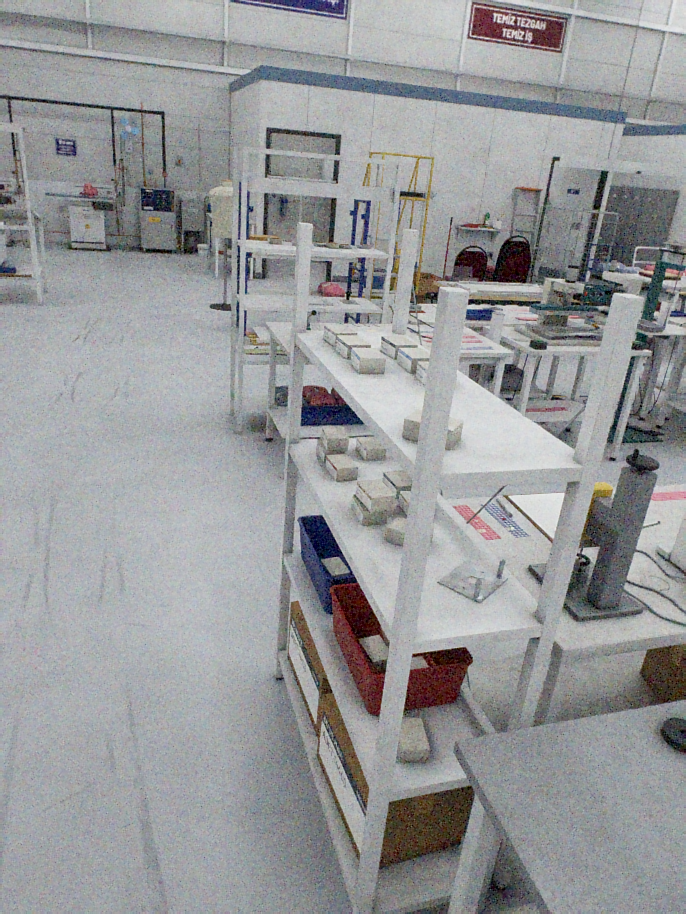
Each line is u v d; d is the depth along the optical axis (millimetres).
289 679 2287
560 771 1223
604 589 1529
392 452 1241
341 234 10589
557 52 13365
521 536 1869
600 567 1534
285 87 9512
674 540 1925
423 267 11193
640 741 1306
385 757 1371
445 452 1205
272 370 4339
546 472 1180
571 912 988
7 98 10935
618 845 1095
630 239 12940
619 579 1529
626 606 1573
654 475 1426
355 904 1591
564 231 12309
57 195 11320
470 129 10472
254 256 6825
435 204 10809
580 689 2244
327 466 1925
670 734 1305
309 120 9777
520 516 1983
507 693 2198
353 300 4746
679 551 1763
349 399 1478
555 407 4914
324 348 1807
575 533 1259
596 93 13812
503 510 2010
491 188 10957
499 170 10871
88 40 11122
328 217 13452
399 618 1233
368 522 1650
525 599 1418
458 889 1377
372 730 1576
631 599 1601
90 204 11560
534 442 1288
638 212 12706
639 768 1245
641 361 4440
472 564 1522
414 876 1686
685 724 1333
